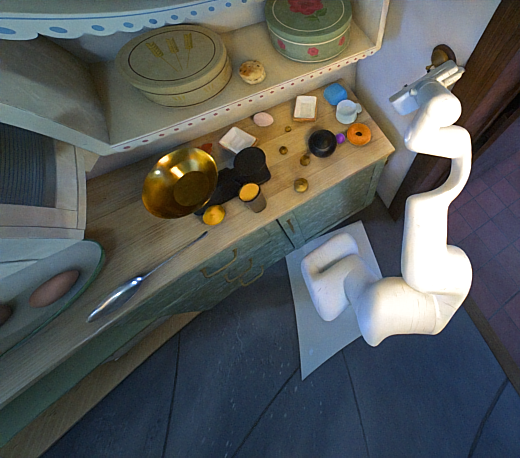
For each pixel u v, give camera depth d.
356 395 1.454
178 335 1.543
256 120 1.180
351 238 0.872
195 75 0.681
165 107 0.724
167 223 0.991
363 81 1.395
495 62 0.669
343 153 1.169
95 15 0.476
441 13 0.768
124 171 1.088
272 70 0.815
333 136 1.120
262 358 1.492
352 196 1.447
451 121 0.599
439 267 0.540
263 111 1.265
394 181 1.582
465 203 1.947
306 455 1.399
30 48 0.663
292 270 1.658
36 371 0.861
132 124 0.693
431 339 1.554
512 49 0.619
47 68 0.655
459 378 1.510
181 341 1.531
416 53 0.933
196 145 1.155
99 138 0.642
